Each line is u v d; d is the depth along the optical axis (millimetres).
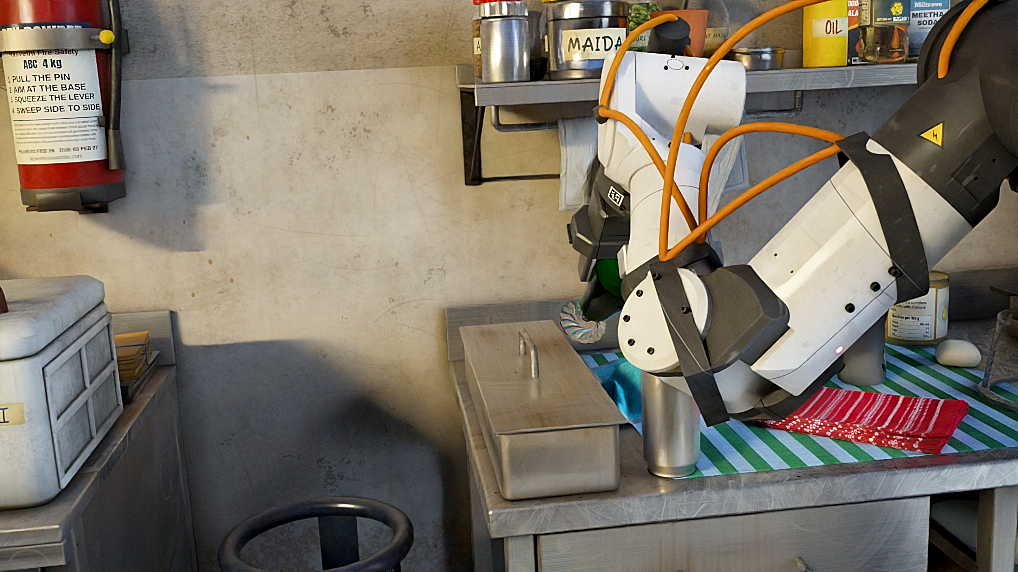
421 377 1697
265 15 1556
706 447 1240
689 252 770
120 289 1606
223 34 1553
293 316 1650
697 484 1135
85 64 1408
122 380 1451
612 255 1029
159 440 1504
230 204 1603
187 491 1663
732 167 1540
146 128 1565
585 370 1294
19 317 1081
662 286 713
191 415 1659
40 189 1416
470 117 1619
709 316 693
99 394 1262
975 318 1786
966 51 652
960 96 635
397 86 1601
